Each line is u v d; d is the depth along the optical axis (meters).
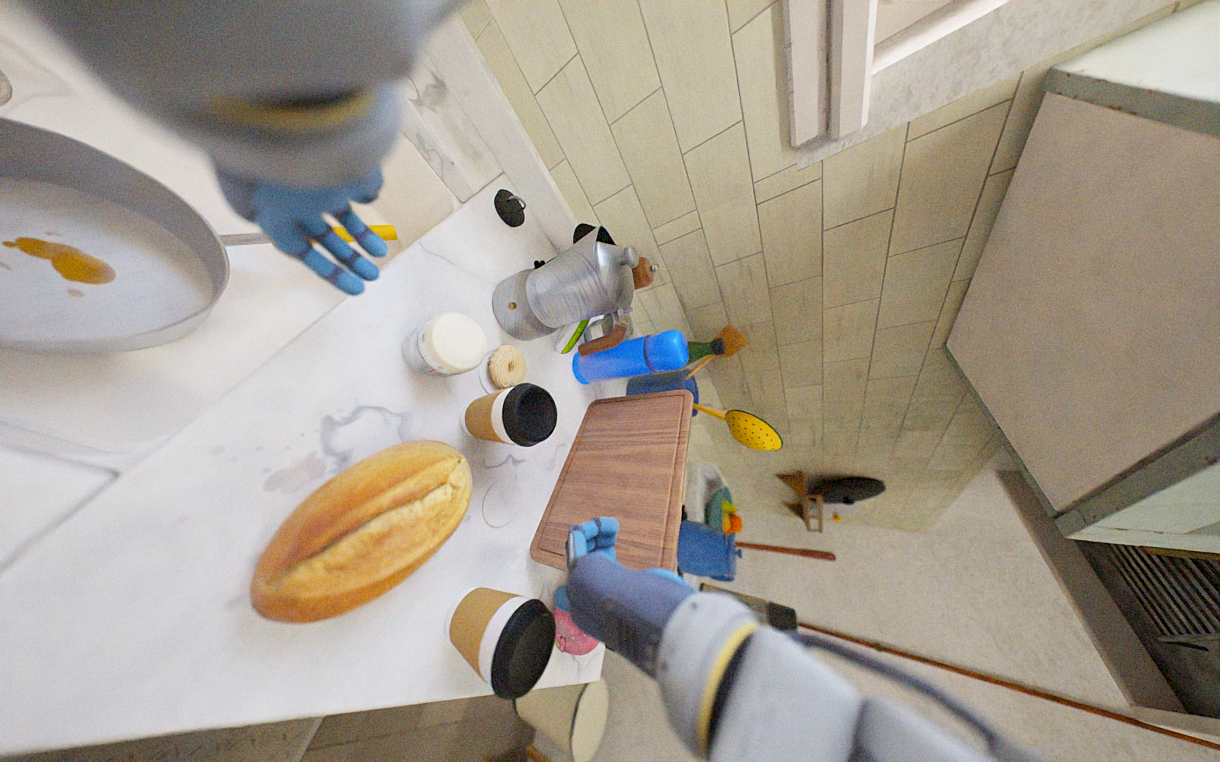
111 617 0.149
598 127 0.376
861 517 1.145
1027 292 0.314
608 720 1.240
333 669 0.213
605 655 1.389
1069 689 0.796
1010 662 0.863
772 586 1.237
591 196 0.446
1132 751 0.713
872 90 0.297
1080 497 0.293
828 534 1.248
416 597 0.264
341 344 0.243
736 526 1.042
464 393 0.331
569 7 0.302
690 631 0.135
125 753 0.474
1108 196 0.229
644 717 1.189
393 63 0.066
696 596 0.156
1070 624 0.852
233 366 0.316
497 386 0.371
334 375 0.236
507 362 0.371
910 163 0.329
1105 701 0.764
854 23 0.252
